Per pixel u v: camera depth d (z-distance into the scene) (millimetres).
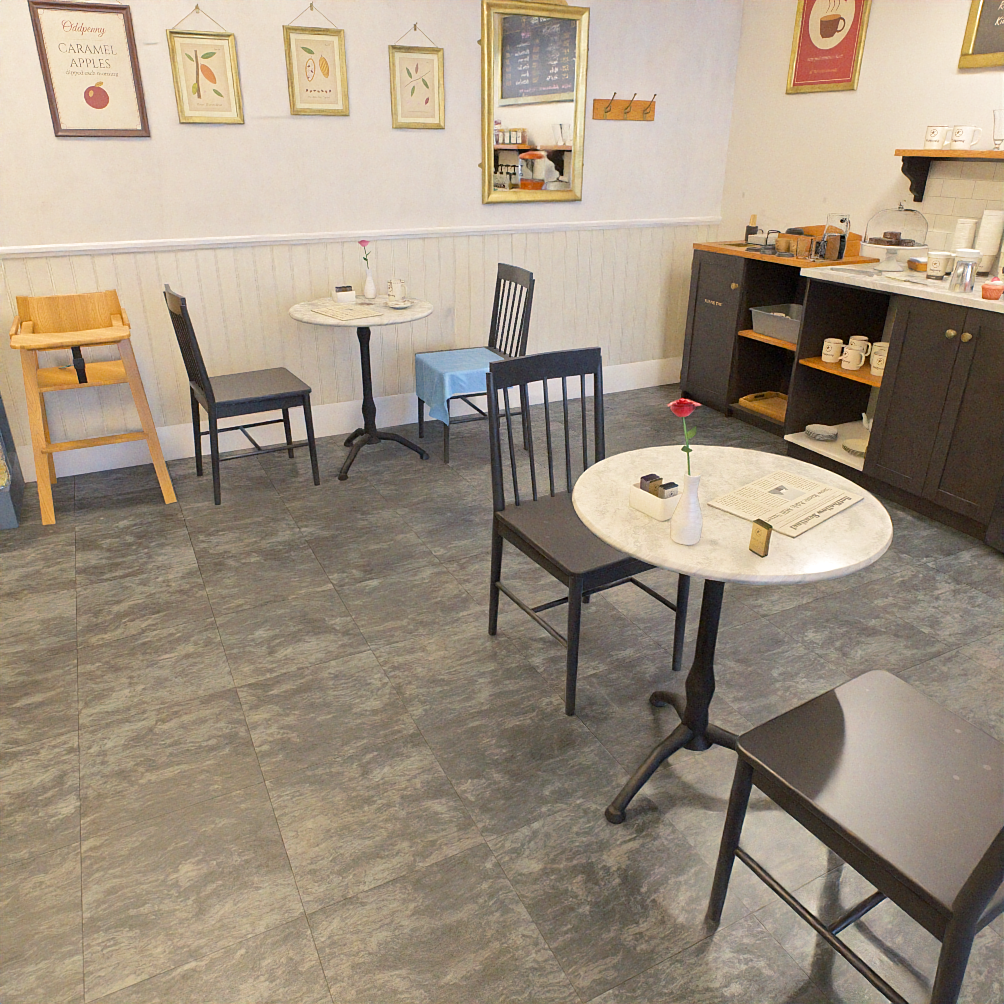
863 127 3800
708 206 4711
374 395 4183
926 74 3473
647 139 4352
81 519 3201
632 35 4082
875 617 2572
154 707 2139
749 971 1463
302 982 1438
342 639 2440
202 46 3235
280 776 1909
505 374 2149
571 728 2074
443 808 1821
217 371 3763
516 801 1842
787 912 1577
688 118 4421
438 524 3181
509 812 1811
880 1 3600
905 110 3593
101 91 3136
